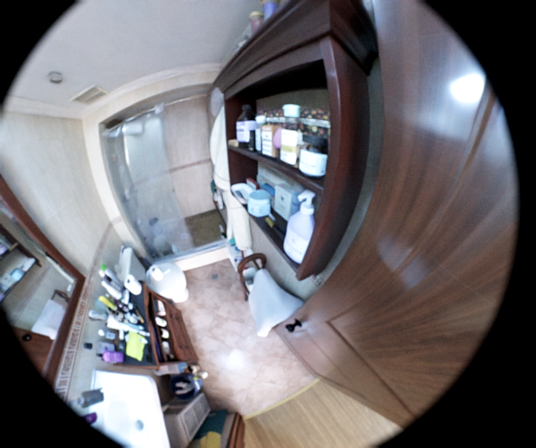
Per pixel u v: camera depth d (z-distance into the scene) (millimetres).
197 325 942
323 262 361
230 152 629
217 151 820
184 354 471
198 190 2299
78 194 324
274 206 575
